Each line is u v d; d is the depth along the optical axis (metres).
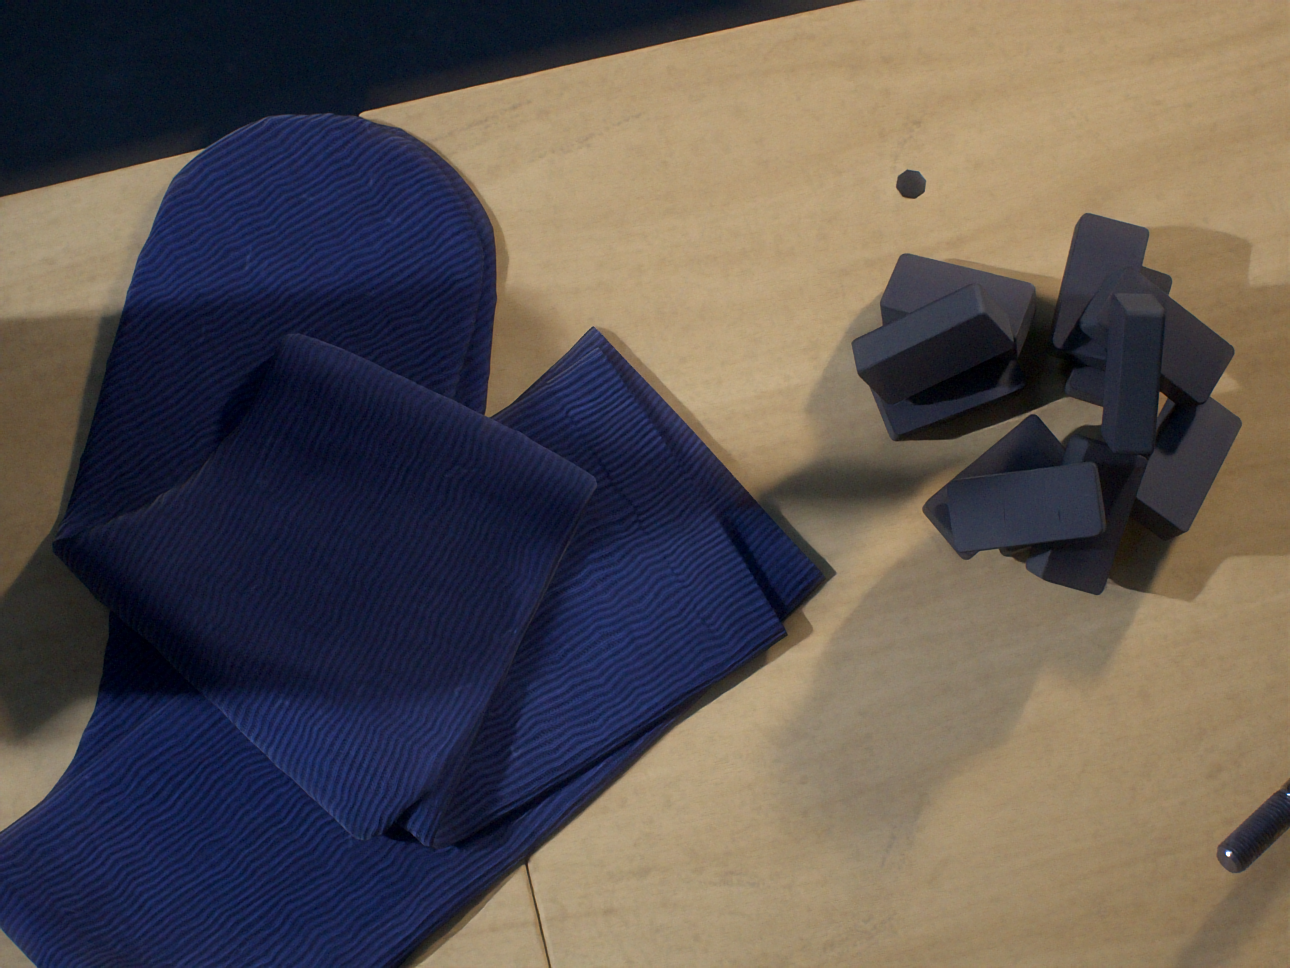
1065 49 0.762
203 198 0.749
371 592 0.721
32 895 0.712
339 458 0.729
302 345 0.733
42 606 0.738
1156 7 0.764
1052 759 0.732
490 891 0.727
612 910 0.726
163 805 0.724
